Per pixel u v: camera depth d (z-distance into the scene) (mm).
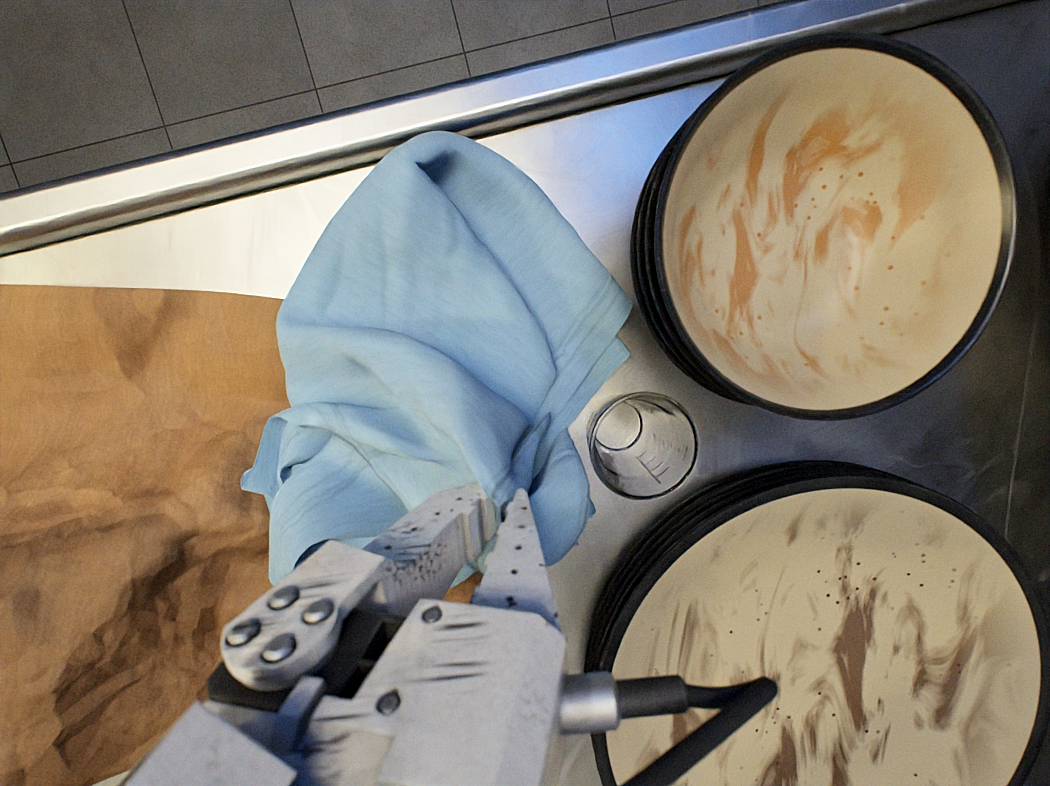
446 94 247
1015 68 278
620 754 257
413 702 95
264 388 268
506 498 167
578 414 259
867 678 279
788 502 245
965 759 276
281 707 100
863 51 188
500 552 142
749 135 214
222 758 77
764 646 273
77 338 254
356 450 235
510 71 248
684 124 195
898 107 203
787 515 250
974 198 203
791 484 240
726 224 233
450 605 115
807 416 199
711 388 231
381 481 252
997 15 274
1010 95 279
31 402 265
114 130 1034
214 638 269
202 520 240
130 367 263
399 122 247
